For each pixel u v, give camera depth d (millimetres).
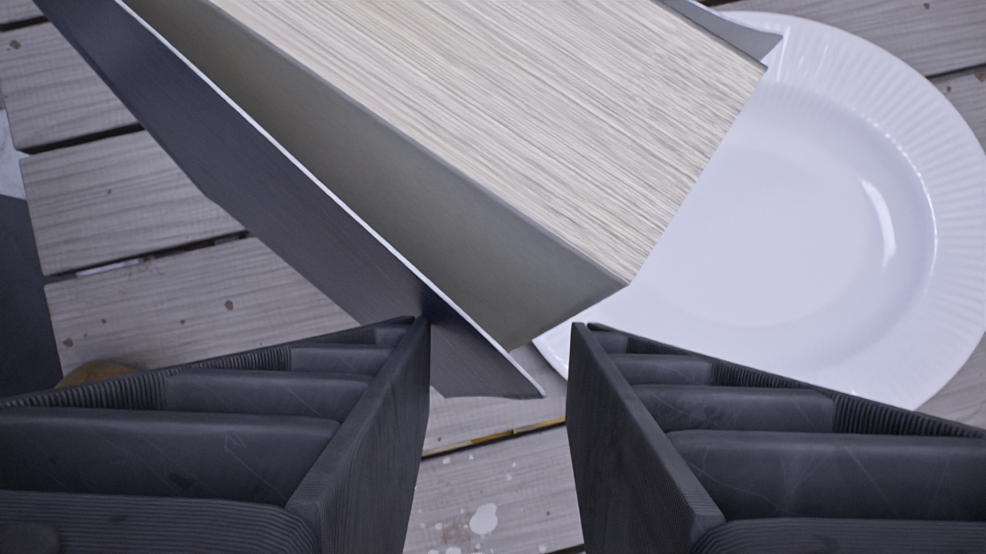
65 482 53
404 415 75
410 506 84
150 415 53
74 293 427
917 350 422
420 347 90
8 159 981
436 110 75
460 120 76
